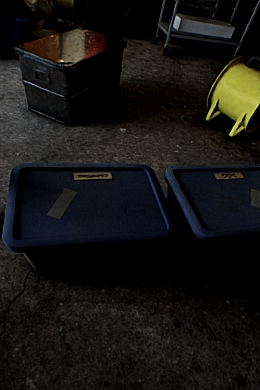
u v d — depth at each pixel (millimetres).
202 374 747
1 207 1031
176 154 1488
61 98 1368
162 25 2711
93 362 723
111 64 1598
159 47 2872
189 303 887
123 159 1372
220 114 1954
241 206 853
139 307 850
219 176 942
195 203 825
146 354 758
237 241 887
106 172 853
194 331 826
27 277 856
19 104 1580
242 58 1574
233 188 912
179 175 910
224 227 775
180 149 1531
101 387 687
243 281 983
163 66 2473
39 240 632
